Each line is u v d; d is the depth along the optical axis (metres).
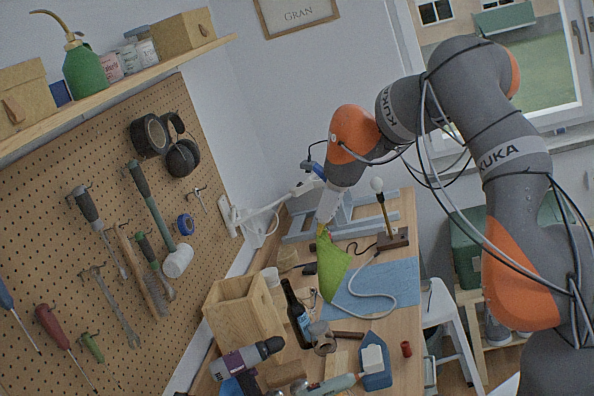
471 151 0.978
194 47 1.499
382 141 1.332
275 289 1.943
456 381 2.409
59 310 1.013
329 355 1.459
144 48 1.334
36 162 1.044
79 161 1.185
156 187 1.494
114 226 1.194
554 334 0.916
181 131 1.619
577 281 0.794
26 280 0.946
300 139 2.468
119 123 1.379
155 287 1.373
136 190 1.392
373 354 1.333
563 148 2.222
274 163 2.536
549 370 0.894
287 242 2.263
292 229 2.339
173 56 1.510
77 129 1.200
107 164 1.290
